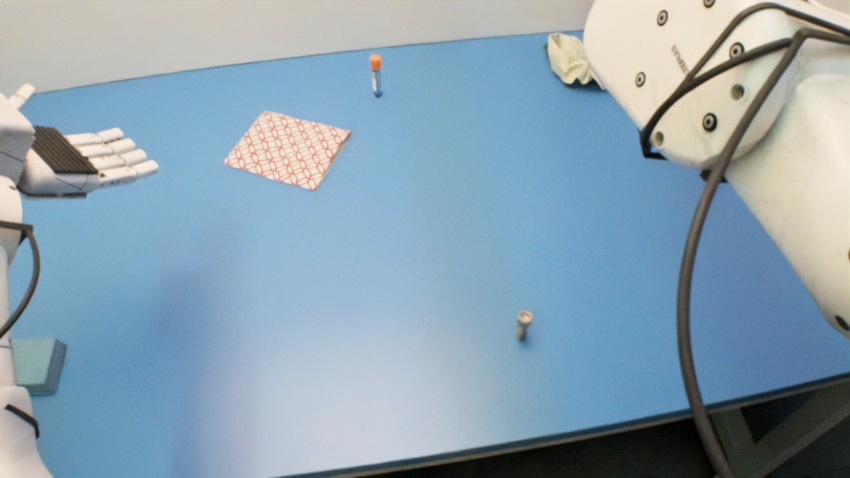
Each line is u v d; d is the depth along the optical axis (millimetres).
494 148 967
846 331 228
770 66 237
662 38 291
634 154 958
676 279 813
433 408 708
